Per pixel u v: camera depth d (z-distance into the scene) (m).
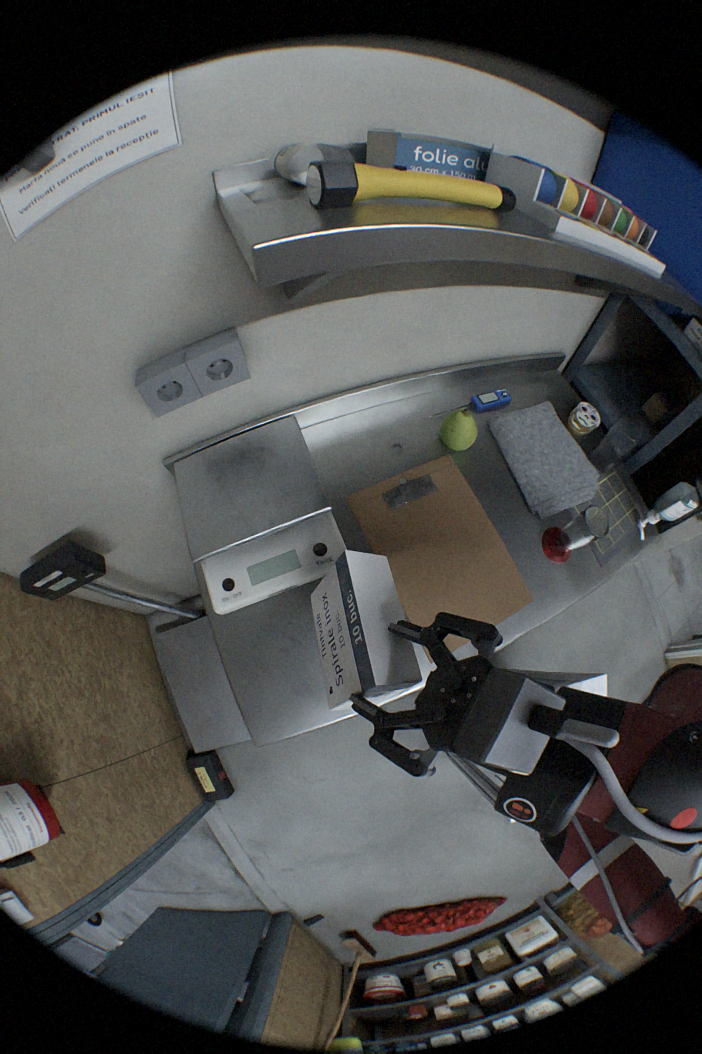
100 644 0.942
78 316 0.239
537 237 0.136
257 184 0.178
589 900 0.151
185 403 0.440
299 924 0.853
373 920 0.884
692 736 0.092
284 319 0.418
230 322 0.383
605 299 0.508
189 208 0.193
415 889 0.967
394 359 0.589
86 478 0.502
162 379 0.377
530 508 0.606
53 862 0.212
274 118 0.107
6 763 0.295
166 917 0.682
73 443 0.414
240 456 0.545
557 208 0.146
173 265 0.258
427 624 0.547
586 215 0.151
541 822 0.121
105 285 0.227
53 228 0.104
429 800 1.146
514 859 0.999
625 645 1.340
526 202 0.150
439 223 0.126
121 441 0.480
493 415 0.650
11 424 0.290
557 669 1.319
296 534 0.547
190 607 1.391
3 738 0.330
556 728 0.106
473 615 0.552
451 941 0.779
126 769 0.739
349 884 0.984
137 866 0.464
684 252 0.141
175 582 1.175
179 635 1.270
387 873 1.010
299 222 0.122
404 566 0.576
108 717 0.801
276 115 0.103
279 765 1.193
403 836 1.085
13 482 0.379
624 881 0.133
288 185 0.166
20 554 0.545
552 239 0.138
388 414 0.676
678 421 0.482
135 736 0.889
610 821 0.102
